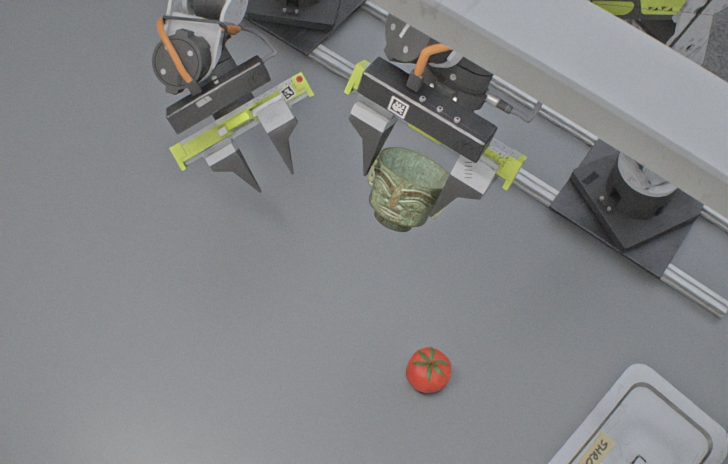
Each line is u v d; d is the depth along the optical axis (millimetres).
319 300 1207
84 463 1073
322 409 1129
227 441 1100
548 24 275
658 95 263
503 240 1269
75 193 1272
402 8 287
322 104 1376
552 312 1215
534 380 1163
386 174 902
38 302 1181
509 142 1358
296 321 1189
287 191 1292
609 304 1225
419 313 1205
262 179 1301
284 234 1256
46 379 1126
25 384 1120
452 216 1285
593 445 1117
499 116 1383
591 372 1172
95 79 1381
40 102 1353
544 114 1380
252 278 1218
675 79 266
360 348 1174
